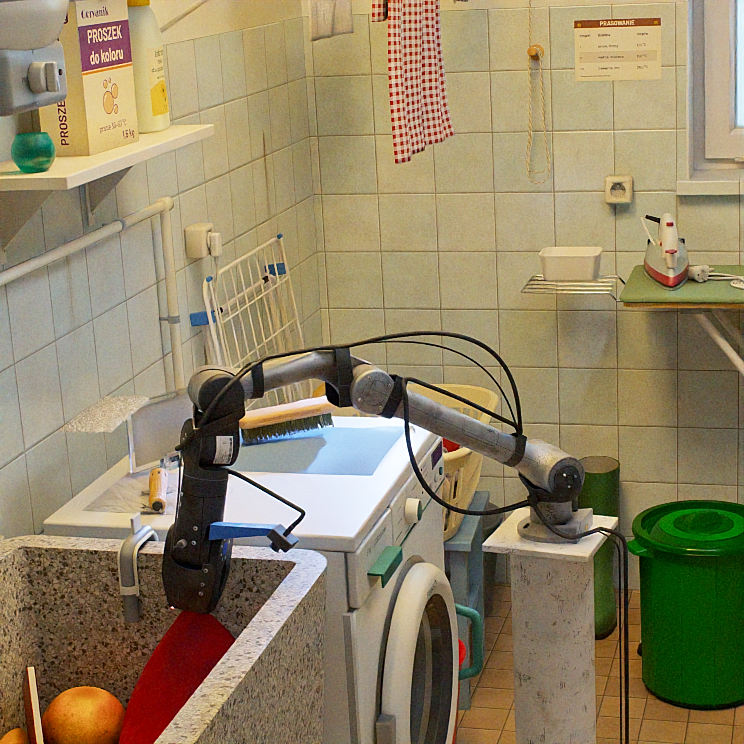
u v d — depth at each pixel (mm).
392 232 4146
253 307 3739
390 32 3011
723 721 3513
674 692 3577
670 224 3669
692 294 3592
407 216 4123
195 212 3373
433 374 4222
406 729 2567
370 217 4150
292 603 2132
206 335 3369
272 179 3853
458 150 4041
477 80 3980
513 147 4002
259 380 2226
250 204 3705
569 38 3892
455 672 2928
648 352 4054
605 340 4075
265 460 2757
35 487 2692
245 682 1936
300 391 3815
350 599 2420
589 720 2538
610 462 4106
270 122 3830
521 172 4014
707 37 3950
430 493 2339
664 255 3672
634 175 3942
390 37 3013
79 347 2846
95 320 2908
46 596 2401
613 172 3953
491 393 3779
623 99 3898
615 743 3447
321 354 2264
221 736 1865
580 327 4083
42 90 1723
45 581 2396
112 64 2617
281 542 2186
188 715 1835
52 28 1748
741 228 3908
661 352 4045
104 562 2363
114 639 2385
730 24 3931
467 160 4042
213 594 2246
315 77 4087
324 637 2283
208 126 2886
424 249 4135
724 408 4041
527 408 4179
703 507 3720
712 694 3545
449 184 4071
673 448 4105
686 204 3927
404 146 3073
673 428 4091
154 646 2369
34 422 2684
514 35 3925
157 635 2364
